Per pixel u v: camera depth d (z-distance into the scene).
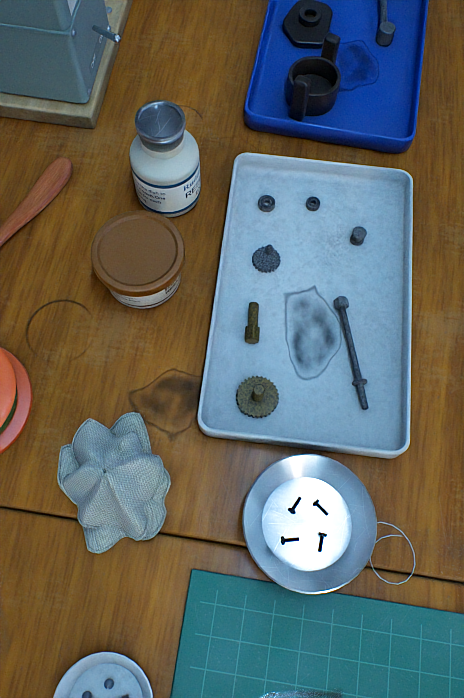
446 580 0.424
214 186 0.536
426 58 0.596
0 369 0.437
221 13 0.613
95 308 0.491
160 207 0.507
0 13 0.462
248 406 0.454
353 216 0.523
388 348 0.479
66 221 0.520
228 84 0.579
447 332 0.489
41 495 0.437
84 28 0.503
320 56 0.589
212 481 0.443
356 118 0.562
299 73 0.566
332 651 0.401
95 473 0.397
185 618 0.406
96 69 0.549
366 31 0.602
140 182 0.486
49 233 0.516
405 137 0.553
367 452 0.434
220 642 0.401
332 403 0.462
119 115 0.563
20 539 0.425
